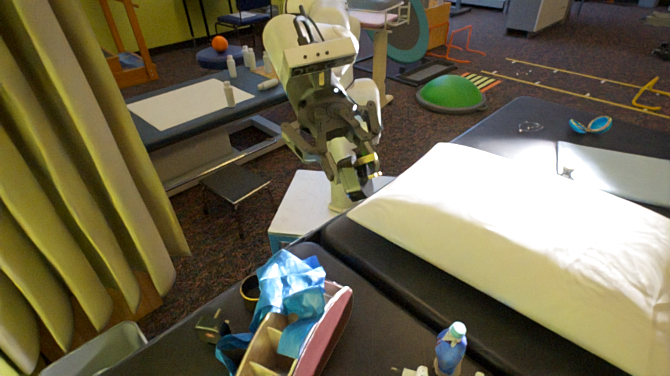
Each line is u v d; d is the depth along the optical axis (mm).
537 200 758
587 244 660
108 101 1033
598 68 3947
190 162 2313
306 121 480
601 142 1198
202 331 630
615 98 3313
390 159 2561
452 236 708
